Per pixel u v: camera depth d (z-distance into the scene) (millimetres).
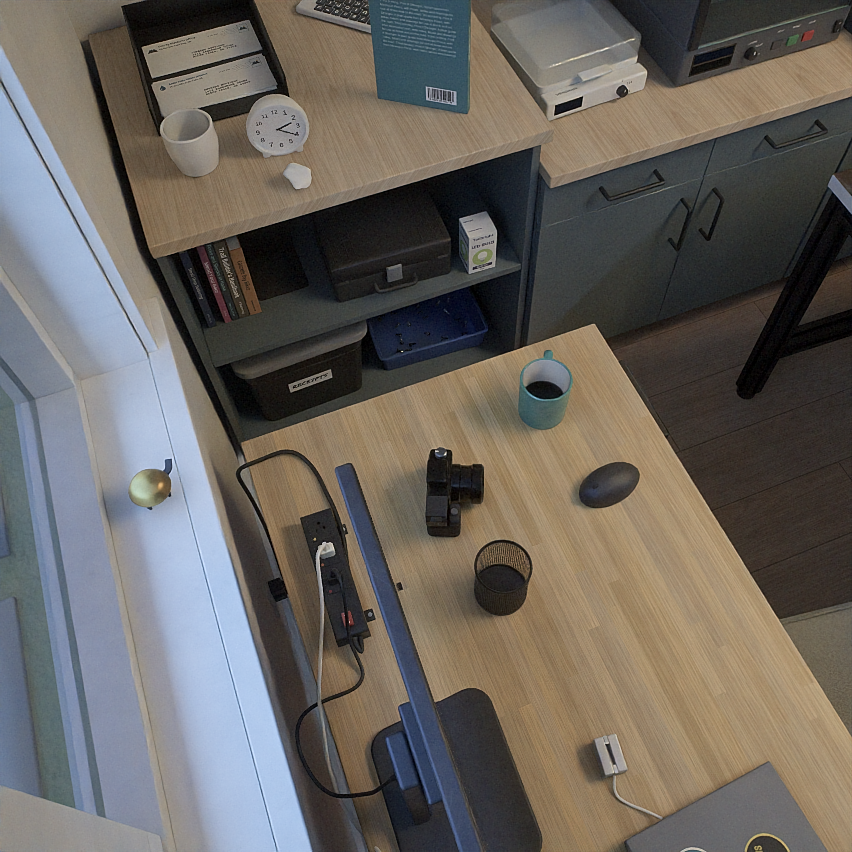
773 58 1816
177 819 814
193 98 1607
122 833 686
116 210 1333
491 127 1553
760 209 2050
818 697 1168
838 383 2307
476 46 1678
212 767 837
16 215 855
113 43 1719
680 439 2232
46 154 822
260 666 888
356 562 1292
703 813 1077
